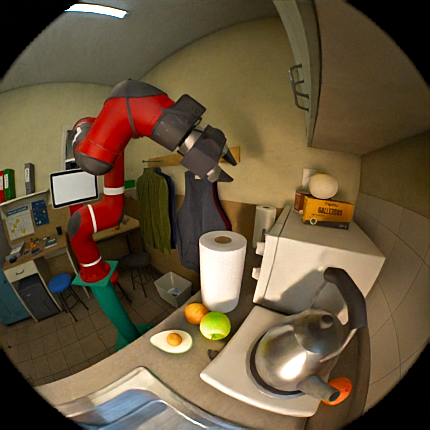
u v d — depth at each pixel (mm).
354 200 522
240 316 366
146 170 1173
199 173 260
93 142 172
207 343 277
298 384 80
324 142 443
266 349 159
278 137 691
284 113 627
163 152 1232
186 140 224
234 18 400
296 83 273
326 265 260
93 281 521
